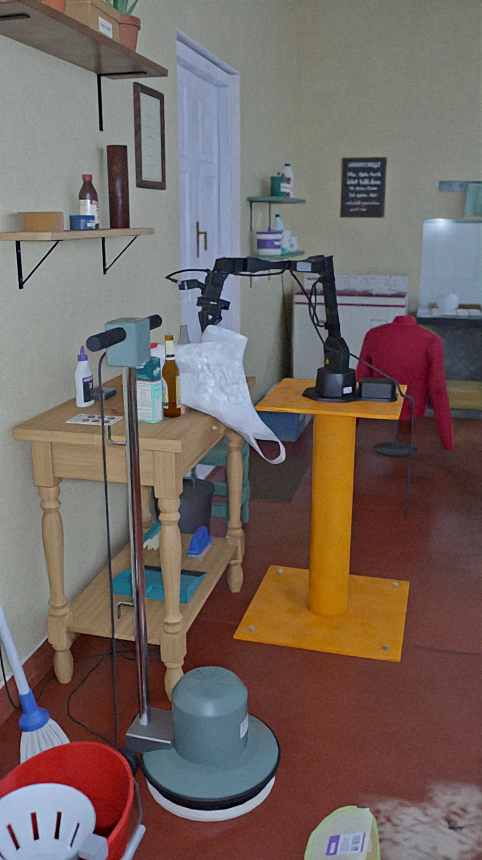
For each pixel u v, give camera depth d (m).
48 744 1.689
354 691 2.174
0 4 1.545
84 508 2.472
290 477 3.954
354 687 2.193
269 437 2.168
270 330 5.128
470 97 5.130
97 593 2.336
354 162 5.429
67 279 2.245
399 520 3.410
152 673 2.263
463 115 5.173
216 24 3.478
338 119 5.388
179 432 1.920
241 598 2.714
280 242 4.368
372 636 2.439
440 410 4.161
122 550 2.640
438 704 2.111
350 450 2.417
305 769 1.862
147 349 1.604
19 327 2.002
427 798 1.762
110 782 1.549
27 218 1.872
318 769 1.861
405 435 4.740
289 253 4.588
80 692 2.169
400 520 3.410
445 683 2.207
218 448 3.065
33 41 1.880
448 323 4.930
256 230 4.535
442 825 1.679
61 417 2.066
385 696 2.149
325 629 2.483
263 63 4.416
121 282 2.636
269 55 4.550
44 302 2.122
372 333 4.278
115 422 2.015
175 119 3.041
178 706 1.726
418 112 5.241
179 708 1.722
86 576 2.522
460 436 4.716
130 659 2.329
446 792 1.780
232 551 2.632
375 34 5.172
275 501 3.633
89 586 2.380
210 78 3.647
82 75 2.236
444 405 4.163
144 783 1.814
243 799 1.709
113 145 2.354
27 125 1.962
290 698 2.143
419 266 5.525
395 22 5.119
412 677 2.238
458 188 5.294
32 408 2.099
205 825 1.685
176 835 1.657
